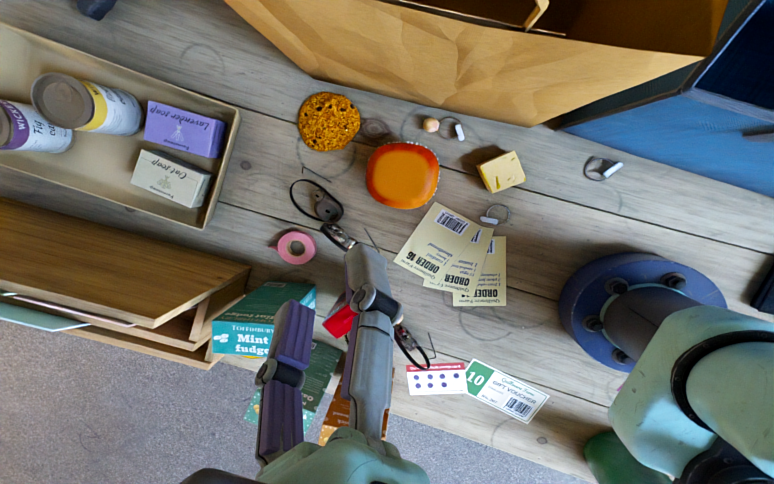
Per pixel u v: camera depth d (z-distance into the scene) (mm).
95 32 509
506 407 574
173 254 527
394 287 549
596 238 506
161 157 502
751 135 286
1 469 1895
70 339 1713
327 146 504
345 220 534
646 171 482
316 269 555
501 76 279
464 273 533
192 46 501
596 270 483
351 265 153
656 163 479
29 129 483
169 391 1730
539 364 554
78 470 1863
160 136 495
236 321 419
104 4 479
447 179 507
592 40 333
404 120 495
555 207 502
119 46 510
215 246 561
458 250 526
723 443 349
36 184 565
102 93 466
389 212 525
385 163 458
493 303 539
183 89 480
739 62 446
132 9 499
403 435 1669
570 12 449
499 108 397
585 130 438
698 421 352
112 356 1715
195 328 475
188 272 485
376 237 535
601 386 552
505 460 1646
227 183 538
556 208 502
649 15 249
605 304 476
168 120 489
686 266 459
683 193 484
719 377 316
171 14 495
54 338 1719
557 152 487
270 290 524
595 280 472
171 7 493
